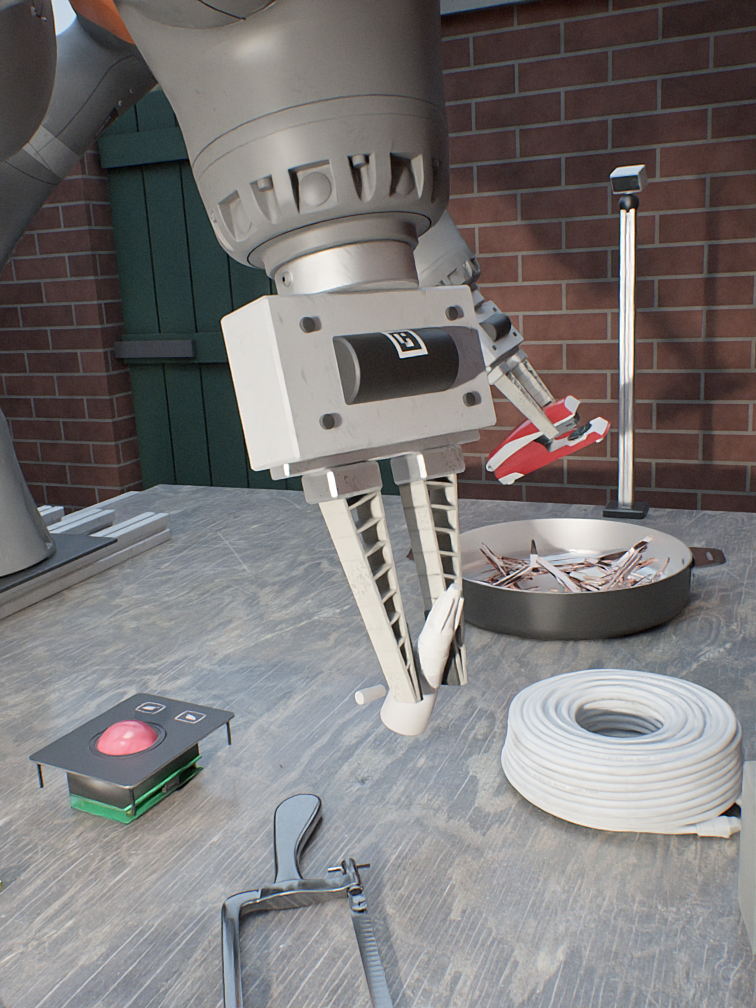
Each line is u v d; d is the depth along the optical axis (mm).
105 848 678
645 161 2273
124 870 652
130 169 2966
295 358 352
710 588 1122
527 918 582
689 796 642
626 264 1365
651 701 738
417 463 394
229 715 775
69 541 1301
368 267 365
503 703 863
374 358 360
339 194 345
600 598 967
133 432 3216
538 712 719
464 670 400
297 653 1001
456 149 2448
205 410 3070
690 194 2251
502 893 607
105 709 896
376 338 366
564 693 748
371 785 740
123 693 928
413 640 1018
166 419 3141
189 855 665
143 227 2998
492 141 2407
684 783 641
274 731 835
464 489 2668
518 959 549
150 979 550
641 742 669
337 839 673
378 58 344
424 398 388
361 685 916
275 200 353
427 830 678
